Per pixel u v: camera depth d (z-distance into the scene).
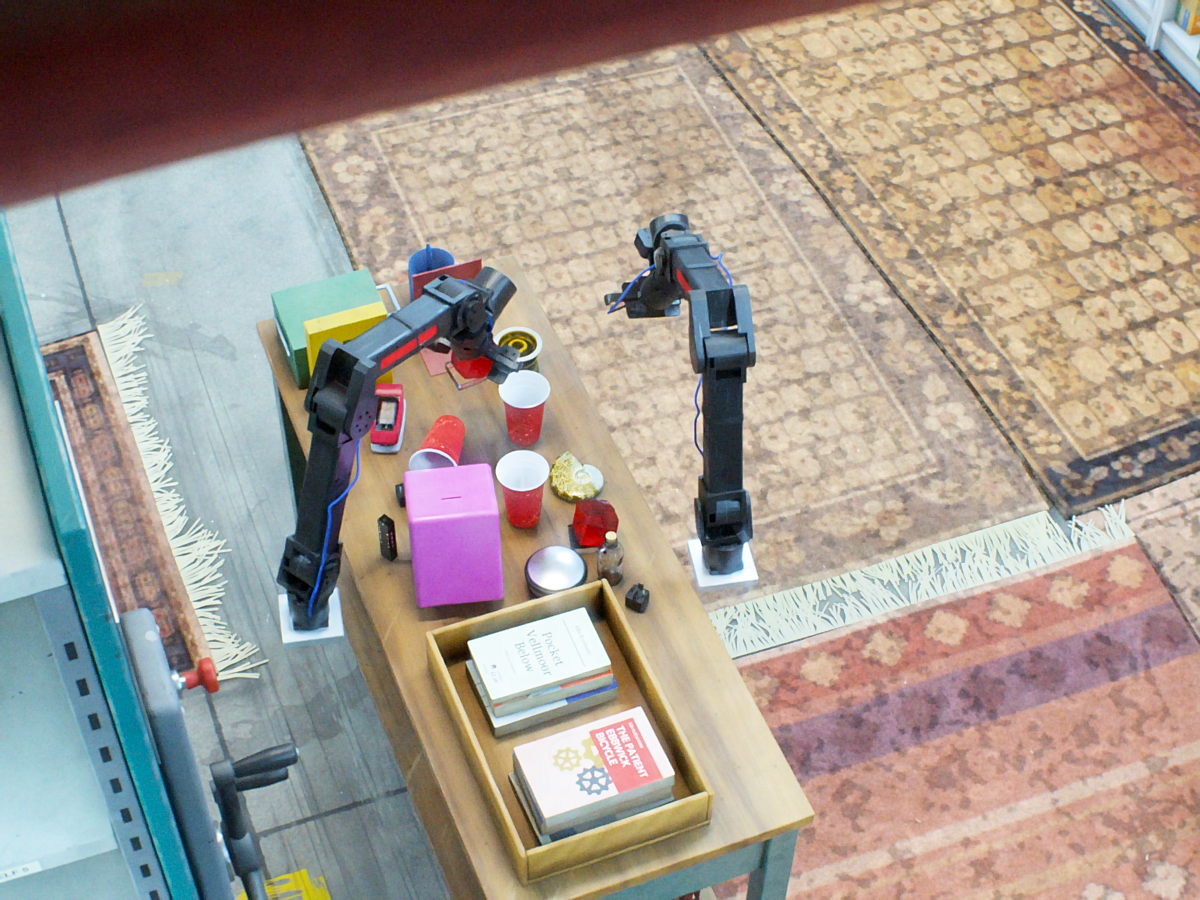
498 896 2.609
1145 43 5.213
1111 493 4.112
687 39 0.277
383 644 2.888
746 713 2.818
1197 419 4.268
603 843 2.616
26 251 4.568
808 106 4.977
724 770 2.752
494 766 2.739
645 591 2.936
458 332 2.881
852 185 4.770
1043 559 3.997
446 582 2.878
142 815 1.717
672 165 4.806
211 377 4.298
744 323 2.754
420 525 2.809
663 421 4.230
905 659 3.818
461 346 2.912
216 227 4.631
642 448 4.177
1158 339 4.435
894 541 4.018
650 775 2.644
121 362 4.320
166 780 2.101
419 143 4.846
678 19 0.271
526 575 2.938
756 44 5.153
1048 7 5.314
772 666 3.802
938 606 3.907
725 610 3.892
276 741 3.664
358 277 3.275
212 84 0.248
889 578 3.954
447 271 3.202
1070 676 3.795
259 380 4.295
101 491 4.065
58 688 1.833
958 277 4.558
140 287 4.489
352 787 3.600
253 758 2.258
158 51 0.243
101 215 4.657
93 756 1.627
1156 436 4.231
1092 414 4.271
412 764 3.380
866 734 3.699
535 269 4.544
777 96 4.998
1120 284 4.557
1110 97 5.046
